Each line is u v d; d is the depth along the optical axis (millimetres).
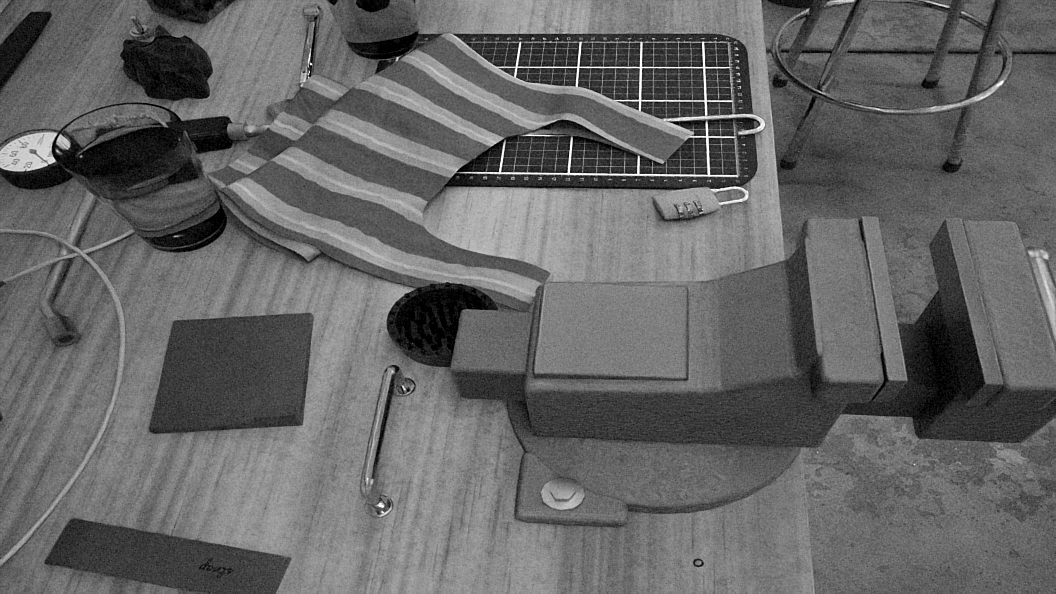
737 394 468
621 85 779
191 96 802
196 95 799
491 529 539
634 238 675
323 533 543
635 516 539
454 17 859
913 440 1501
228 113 789
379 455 532
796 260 470
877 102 2019
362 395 602
